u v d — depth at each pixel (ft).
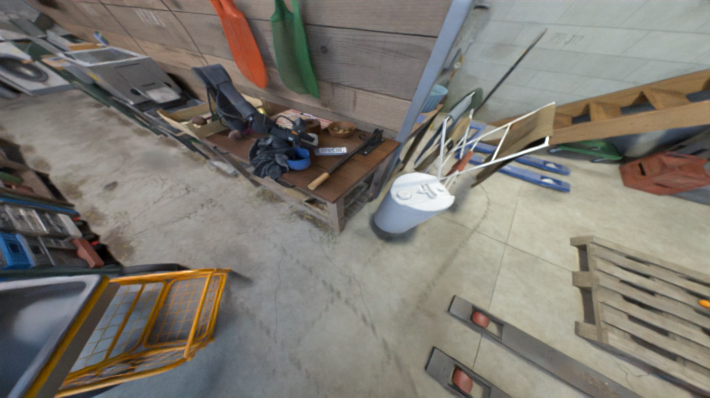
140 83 4.558
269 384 2.767
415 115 2.336
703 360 2.705
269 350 3.028
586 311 3.465
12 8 6.741
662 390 2.781
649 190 5.506
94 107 9.036
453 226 4.692
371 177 4.332
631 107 5.873
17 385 1.421
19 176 5.170
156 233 4.443
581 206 5.198
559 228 4.695
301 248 4.235
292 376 2.827
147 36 4.267
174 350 2.899
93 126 7.806
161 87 4.920
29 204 4.006
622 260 3.717
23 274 2.630
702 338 2.881
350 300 3.535
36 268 2.825
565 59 5.755
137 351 2.997
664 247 4.377
